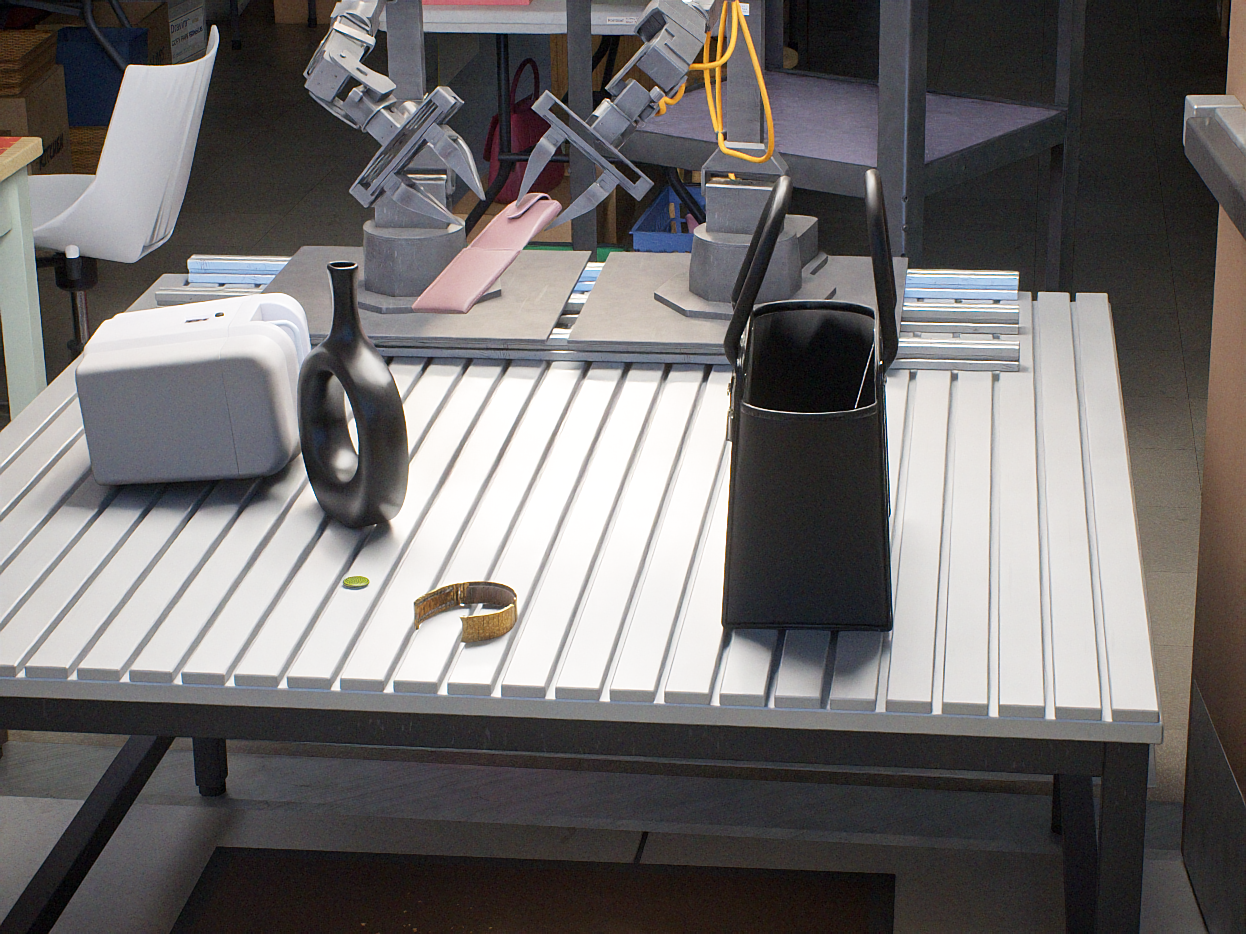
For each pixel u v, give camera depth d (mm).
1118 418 3010
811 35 8859
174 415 2792
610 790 3818
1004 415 3026
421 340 3217
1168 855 3621
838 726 2350
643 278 3427
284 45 8841
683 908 3502
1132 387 5453
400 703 2396
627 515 2756
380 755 3945
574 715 2378
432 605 2518
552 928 3459
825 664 2416
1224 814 3293
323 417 2779
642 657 2427
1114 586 2562
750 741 2376
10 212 4298
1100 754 2338
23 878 3617
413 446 2963
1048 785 3823
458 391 3135
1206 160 3007
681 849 3663
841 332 2702
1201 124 3096
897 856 3635
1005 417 3019
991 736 2335
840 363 2710
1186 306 5967
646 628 2487
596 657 2428
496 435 2990
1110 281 6158
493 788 3830
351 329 2687
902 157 4300
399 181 2928
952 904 3512
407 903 3525
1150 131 7521
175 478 2817
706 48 3381
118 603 2568
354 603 2553
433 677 2393
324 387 2762
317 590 2584
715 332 3209
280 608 2544
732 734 2376
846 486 2415
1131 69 8287
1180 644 4269
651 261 3499
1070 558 2629
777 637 2487
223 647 2462
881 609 2464
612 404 3120
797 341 2709
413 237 3312
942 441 2949
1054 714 2324
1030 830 3687
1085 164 7182
